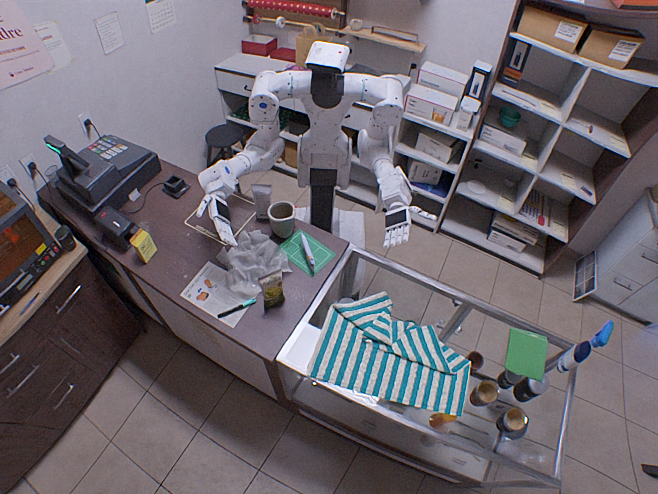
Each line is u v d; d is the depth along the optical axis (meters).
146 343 2.014
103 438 1.605
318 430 1.768
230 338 1.120
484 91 2.007
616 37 1.224
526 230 2.344
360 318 1.145
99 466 1.509
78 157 1.248
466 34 1.865
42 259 1.218
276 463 1.639
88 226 1.367
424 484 1.571
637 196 1.898
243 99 2.898
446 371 1.037
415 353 1.079
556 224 2.145
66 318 1.371
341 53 1.045
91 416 1.673
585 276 2.285
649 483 1.546
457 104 2.055
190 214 1.426
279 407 1.840
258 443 1.703
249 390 1.891
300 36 2.161
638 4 1.120
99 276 1.513
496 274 2.435
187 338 1.759
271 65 2.404
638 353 2.006
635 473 1.567
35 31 1.197
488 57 1.899
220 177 1.128
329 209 1.676
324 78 1.138
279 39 2.544
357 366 1.064
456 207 2.719
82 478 1.465
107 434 1.623
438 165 2.190
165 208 1.443
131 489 1.459
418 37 2.043
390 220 1.117
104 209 1.299
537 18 1.323
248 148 1.405
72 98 1.489
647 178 1.790
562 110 1.624
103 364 1.716
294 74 1.145
